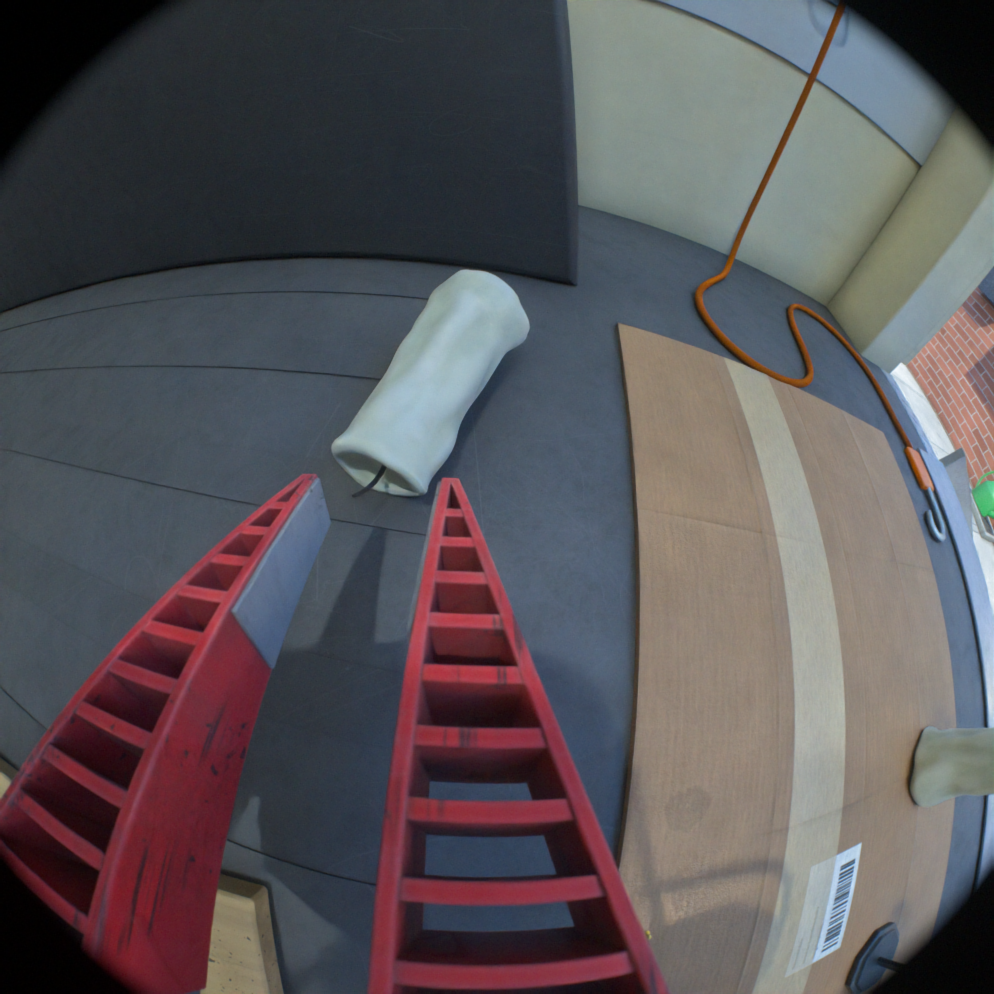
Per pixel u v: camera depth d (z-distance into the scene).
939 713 0.141
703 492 0.195
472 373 0.163
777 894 0.093
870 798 0.115
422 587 0.067
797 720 0.139
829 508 0.208
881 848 0.097
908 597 0.185
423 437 0.146
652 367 0.240
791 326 0.338
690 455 0.206
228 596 0.060
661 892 0.099
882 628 0.169
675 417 0.219
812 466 0.224
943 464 0.294
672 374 0.240
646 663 0.148
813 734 0.136
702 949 0.082
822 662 0.155
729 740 0.134
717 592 0.167
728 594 0.168
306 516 0.090
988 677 0.155
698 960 0.078
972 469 1.456
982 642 0.173
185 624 0.060
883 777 0.121
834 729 0.137
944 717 0.139
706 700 0.142
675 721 0.137
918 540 0.215
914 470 0.266
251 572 0.066
